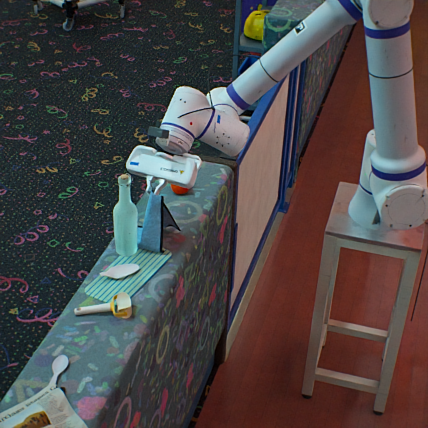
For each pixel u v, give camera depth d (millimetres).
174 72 5350
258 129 2947
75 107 4865
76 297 2006
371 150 2438
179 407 2446
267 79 2240
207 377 2996
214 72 5374
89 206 3963
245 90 2262
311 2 3940
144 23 6094
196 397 2860
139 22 6109
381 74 2079
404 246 2468
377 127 2194
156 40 5814
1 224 3807
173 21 6152
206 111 2171
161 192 2428
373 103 2164
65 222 3840
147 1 6516
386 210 2278
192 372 2537
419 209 2277
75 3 5842
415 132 2196
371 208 2520
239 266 3189
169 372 2228
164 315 2053
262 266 3602
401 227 2312
